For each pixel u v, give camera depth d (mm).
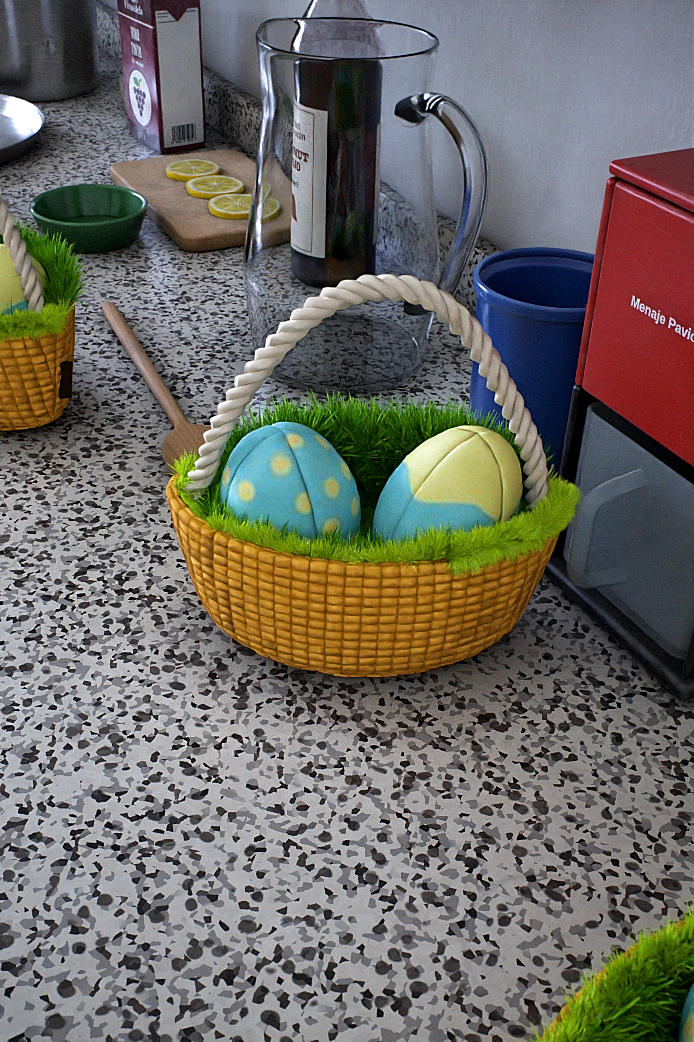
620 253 540
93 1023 430
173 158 1238
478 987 447
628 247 534
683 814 522
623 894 485
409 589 532
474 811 519
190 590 646
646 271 527
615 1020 345
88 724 558
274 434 547
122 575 656
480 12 890
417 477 547
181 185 1167
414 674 594
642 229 522
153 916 469
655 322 529
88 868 488
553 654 610
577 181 835
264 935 463
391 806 520
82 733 553
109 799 519
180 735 553
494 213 938
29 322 706
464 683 589
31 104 1372
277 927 466
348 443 601
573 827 513
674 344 522
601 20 772
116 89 1523
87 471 746
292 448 543
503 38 872
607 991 349
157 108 1270
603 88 786
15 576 652
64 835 502
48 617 623
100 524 697
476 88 919
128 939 460
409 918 472
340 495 550
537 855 500
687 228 497
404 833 508
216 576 558
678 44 716
